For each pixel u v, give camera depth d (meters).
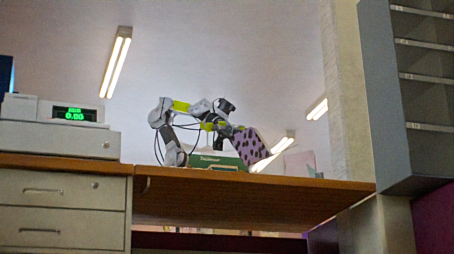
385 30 2.602
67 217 1.955
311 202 2.396
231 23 5.486
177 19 5.408
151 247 2.586
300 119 7.427
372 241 2.307
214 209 2.454
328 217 2.605
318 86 6.645
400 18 2.692
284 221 2.647
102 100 6.832
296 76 6.425
